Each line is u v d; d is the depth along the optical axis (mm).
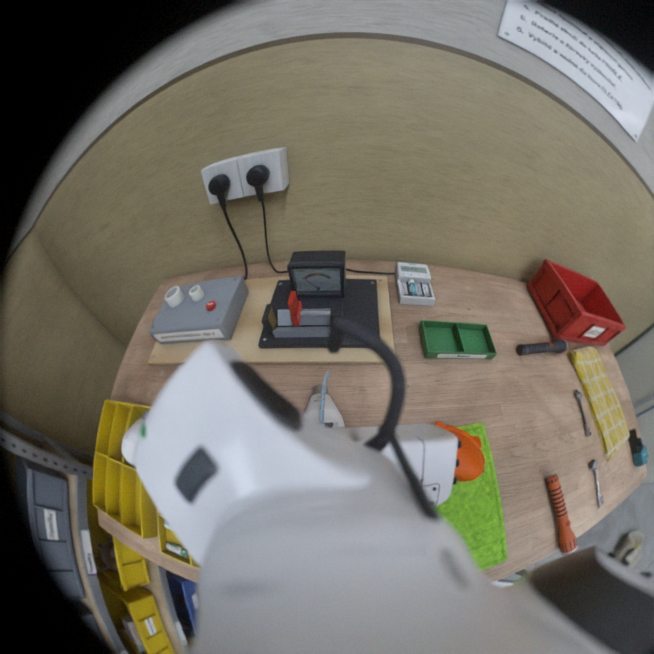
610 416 395
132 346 315
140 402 268
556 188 312
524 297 547
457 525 268
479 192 363
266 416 52
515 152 262
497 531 265
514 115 188
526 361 435
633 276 492
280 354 354
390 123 237
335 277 378
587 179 260
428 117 224
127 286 384
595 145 172
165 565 145
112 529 122
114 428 201
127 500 160
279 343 350
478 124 224
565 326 433
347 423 329
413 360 396
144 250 320
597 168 222
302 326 371
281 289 407
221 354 56
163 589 243
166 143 130
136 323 541
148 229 277
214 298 332
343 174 326
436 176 337
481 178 332
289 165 287
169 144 136
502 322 479
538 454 338
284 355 354
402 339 414
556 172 276
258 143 227
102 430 190
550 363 446
